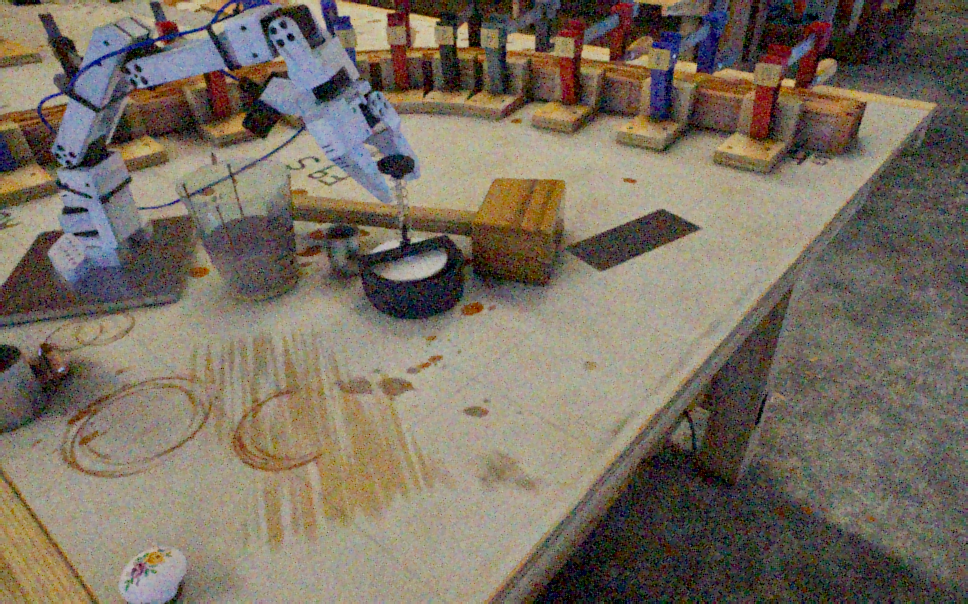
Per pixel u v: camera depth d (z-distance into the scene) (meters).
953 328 1.846
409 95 1.084
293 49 0.513
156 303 0.633
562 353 0.558
